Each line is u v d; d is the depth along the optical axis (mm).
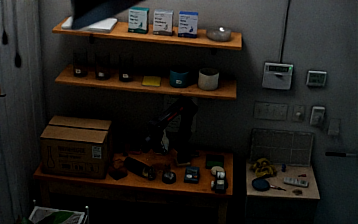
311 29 2665
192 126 2882
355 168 3057
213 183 2554
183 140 2672
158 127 2461
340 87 2816
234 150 2963
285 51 2712
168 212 3040
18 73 2370
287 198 2652
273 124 2899
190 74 2746
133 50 2674
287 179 2778
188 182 2599
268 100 2832
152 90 2504
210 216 3170
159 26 2433
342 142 2971
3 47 2151
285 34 2671
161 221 3075
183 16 2415
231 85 2675
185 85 2569
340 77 2790
